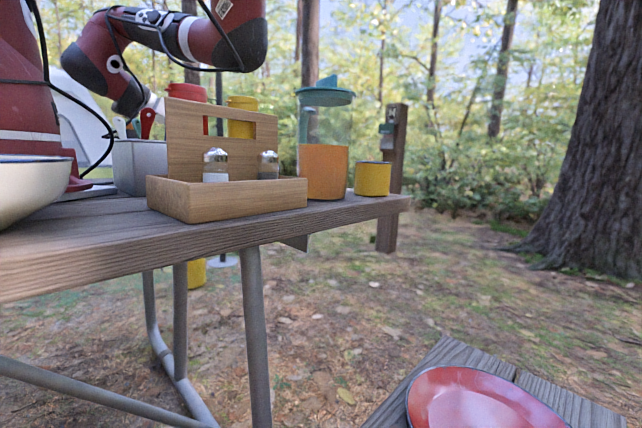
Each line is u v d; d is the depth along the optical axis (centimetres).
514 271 217.5
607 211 211.4
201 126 39.3
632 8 191.4
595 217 214.5
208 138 40.3
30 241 25.3
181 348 94.0
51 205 41.2
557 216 240.2
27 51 42.7
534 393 48.6
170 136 36.5
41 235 27.2
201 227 32.3
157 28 58.0
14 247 23.7
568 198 230.9
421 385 46.5
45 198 27.9
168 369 103.1
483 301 168.5
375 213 57.3
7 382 98.6
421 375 48.0
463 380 48.6
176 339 92.7
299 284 182.1
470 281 196.4
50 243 25.0
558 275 213.1
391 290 178.5
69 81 370.1
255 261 55.4
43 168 26.5
